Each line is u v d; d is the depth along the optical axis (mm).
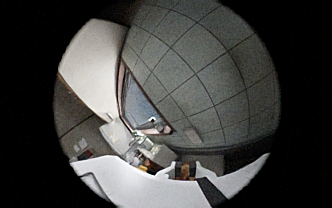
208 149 194
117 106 758
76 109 407
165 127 333
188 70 125
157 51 134
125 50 188
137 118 668
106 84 310
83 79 119
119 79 356
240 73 59
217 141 163
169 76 158
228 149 131
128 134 1237
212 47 70
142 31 109
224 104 110
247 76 50
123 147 985
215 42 60
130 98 524
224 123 126
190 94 152
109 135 894
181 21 60
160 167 286
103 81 266
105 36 75
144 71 194
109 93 413
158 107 243
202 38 69
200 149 226
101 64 169
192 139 205
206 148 207
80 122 613
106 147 962
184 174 172
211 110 137
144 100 402
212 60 85
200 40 74
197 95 143
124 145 1028
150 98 243
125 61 223
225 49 56
